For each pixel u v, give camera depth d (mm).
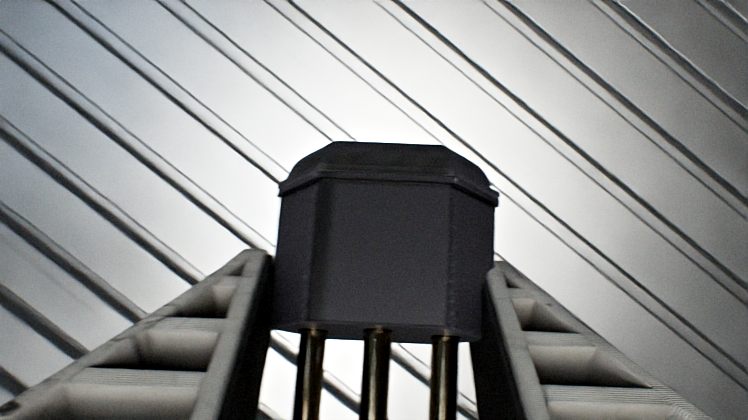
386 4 435
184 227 429
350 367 435
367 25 423
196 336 99
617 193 444
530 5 424
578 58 426
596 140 429
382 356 111
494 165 430
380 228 114
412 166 117
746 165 432
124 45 434
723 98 435
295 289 114
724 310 437
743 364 439
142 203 427
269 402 436
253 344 104
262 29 422
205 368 102
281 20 422
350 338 124
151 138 425
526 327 115
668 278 435
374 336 112
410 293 110
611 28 426
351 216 115
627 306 436
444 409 111
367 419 108
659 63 427
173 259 442
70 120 424
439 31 424
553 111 428
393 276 111
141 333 97
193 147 426
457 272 113
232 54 435
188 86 424
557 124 428
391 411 437
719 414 441
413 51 425
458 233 115
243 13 422
